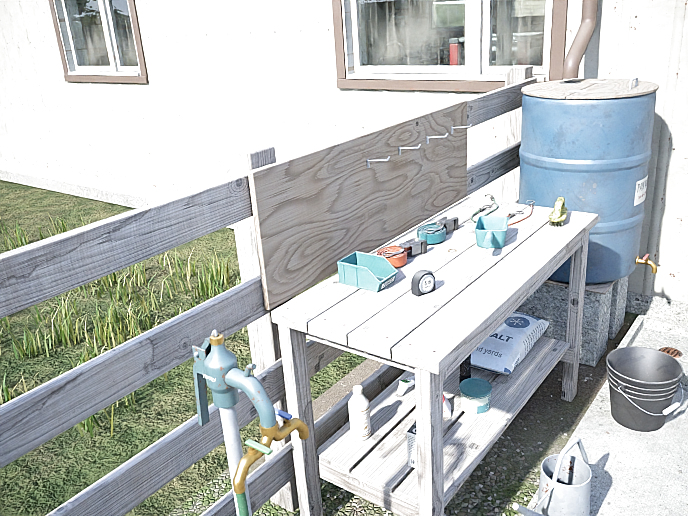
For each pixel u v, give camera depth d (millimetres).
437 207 2617
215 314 1749
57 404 1410
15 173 7270
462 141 2694
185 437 1738
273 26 4318
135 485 1626
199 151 5201
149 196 5847
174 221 1582
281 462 2105
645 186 2838
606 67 3144
